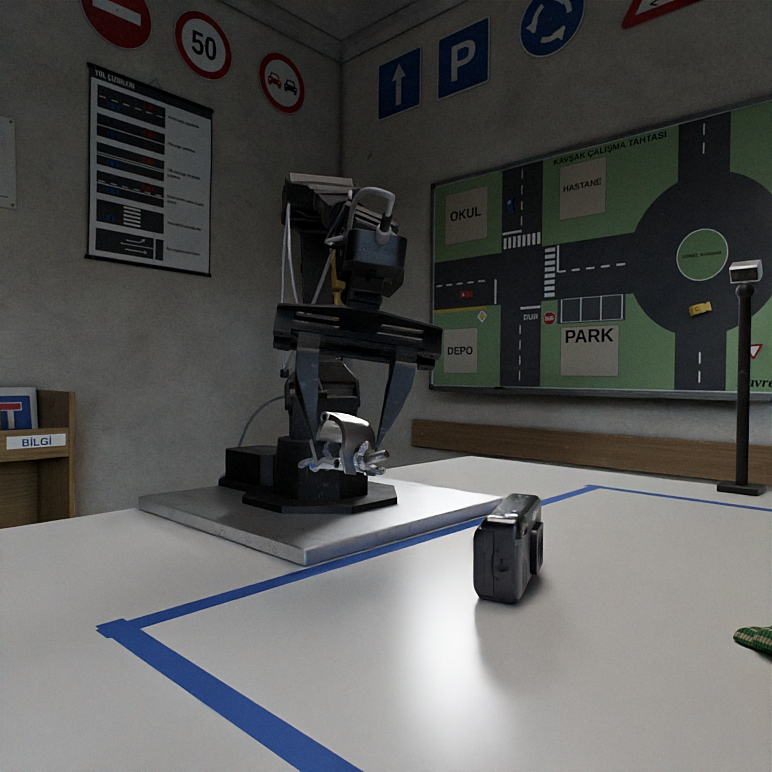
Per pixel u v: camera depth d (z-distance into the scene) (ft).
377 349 1.847
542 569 1.939
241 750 0.992
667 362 6.555
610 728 1.064
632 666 1.293
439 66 8.687
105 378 7.386
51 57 6.877
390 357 1.847
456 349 8.475
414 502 2.664
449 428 8.566
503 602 1.644
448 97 8.598
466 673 1.256
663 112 6.611
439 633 1.450
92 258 7.226
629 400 6.887
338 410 2.717
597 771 0.947
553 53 7.478
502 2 7.982
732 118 6.110
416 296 9.031
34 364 6.813
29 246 6.753
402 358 1.750
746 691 1.193
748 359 3.264
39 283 6.834
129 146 7.532
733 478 6.127
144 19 7.637
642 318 6.732
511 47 7.895
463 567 1.952
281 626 1.482
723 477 6.189
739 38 6.105
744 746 1.015
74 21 7.048
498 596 1.642
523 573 1.640
